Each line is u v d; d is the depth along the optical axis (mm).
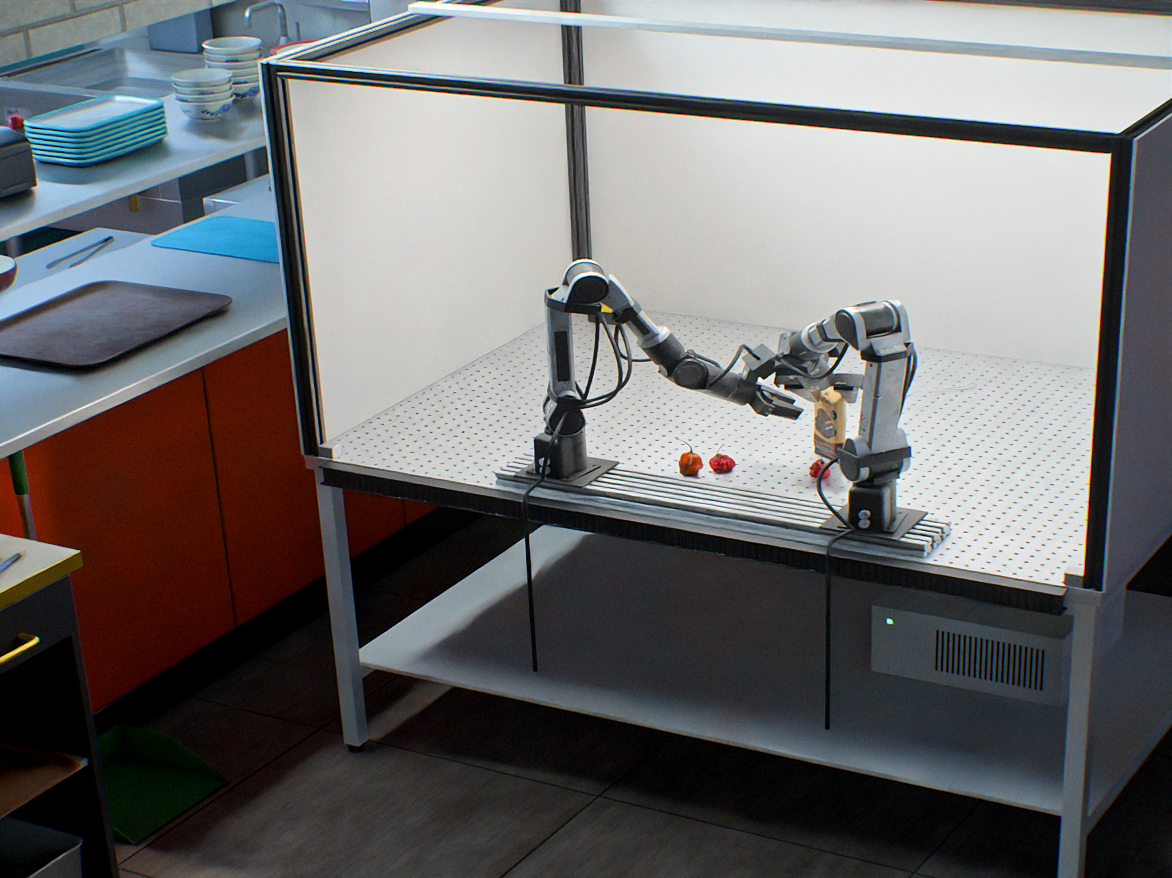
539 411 4593
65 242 5602
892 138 4686
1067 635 4342
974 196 4662
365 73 3977
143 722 4862
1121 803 4461
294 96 4168
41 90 7058
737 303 5019
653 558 5060
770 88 4759
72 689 3965
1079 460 4285
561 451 4165
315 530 5231
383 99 4400
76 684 3955
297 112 4185
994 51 3921
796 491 4191
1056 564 3879
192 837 4453
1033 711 4384
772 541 4004
